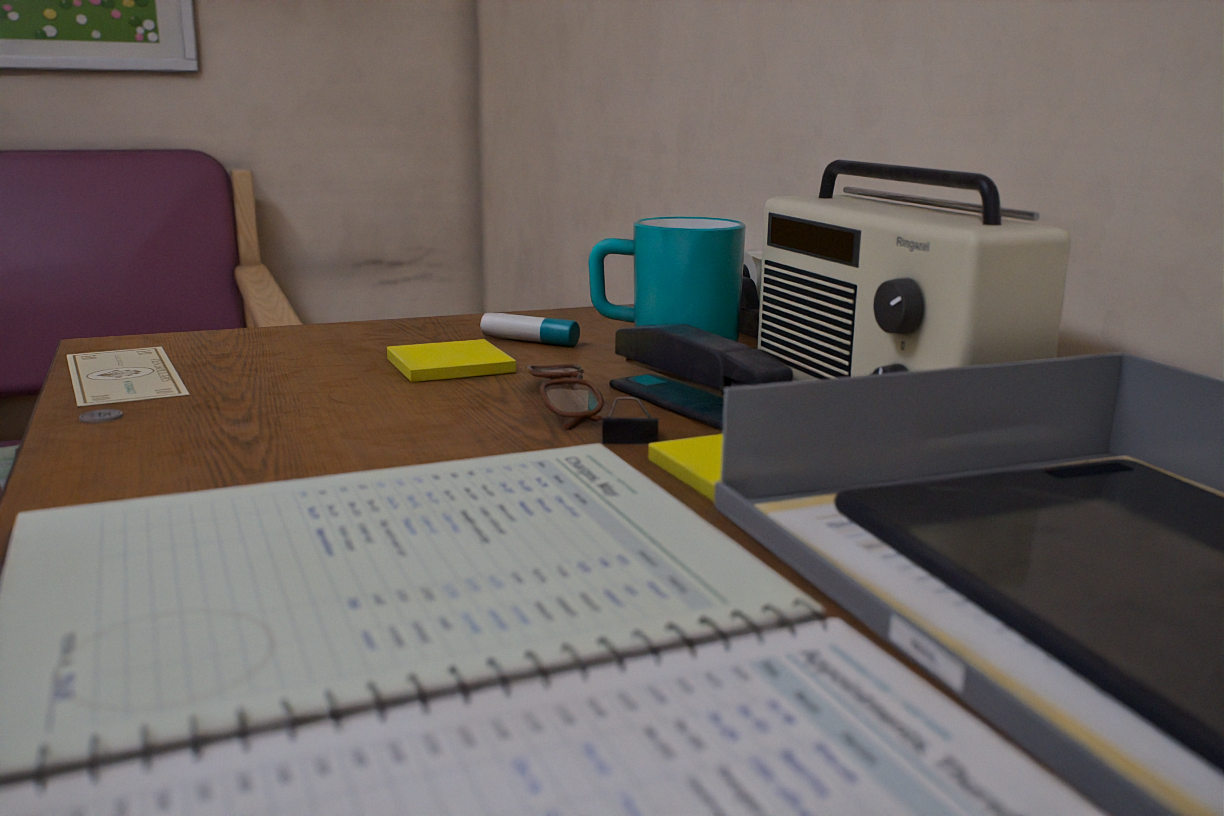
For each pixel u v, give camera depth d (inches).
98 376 29.84
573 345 34.10
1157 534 18.08
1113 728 13.03
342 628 15.09
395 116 73.70
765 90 39.75
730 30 41.73
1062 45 26.60
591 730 12.73
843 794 11.62
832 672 14.08
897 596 16.43
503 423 26.13
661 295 31.42
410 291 77.19
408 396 28.36
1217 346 23.40
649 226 31.19
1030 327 23.59
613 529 18.64
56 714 12.93
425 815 11.20
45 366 65.09
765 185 40.38
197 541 17.94
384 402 27.79
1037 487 20.21
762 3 39.38
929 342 24.04
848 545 18.28
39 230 63.98
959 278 22.93
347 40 71.33
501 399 28.19
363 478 20.97
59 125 66.51
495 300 76.05
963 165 30.29
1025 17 27.63
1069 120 26.61
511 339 35.02
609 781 11.79
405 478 21.00
